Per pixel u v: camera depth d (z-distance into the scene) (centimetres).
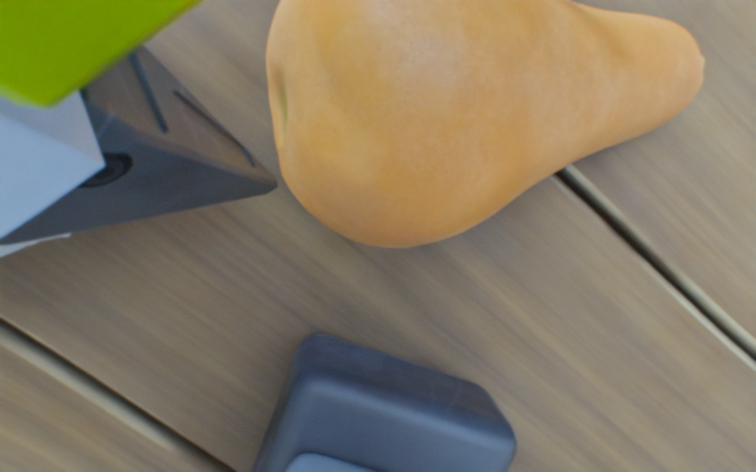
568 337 16.4
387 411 12.6
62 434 15.3
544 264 15.9
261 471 13.0
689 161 15.7
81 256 14.3
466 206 9.3
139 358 15.1
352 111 8.3
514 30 8.4
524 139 9.1
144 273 14.6
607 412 17.1
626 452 17.5
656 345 16.8
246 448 16.0
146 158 6.5
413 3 7.8
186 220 14.5
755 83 15.4
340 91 8.3
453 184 8.8
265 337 15.4
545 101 9.1
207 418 15.7
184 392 15.4
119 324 14.8
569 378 16.7
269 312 15.2
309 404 12.3
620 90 10.7
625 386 17.0
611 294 16.3
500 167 9.0
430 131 8.1
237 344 15.3
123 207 7.5
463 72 7.9
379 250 15.2
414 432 12.7
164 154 6.7
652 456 17.6
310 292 15.2
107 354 15.0
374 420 12.5
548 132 9.5
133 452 15.6
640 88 11.1
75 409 15.2
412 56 7.8
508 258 15.7
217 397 15.6
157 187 7.5
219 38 13.6
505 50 8.2
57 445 15.3
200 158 7.5
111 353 15.0
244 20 13.6
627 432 17.3
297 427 12.4
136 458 15.7
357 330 15.6
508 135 8.7
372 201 9.0
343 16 8.0
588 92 10.1
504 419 13.9
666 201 15.9
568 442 17.2
